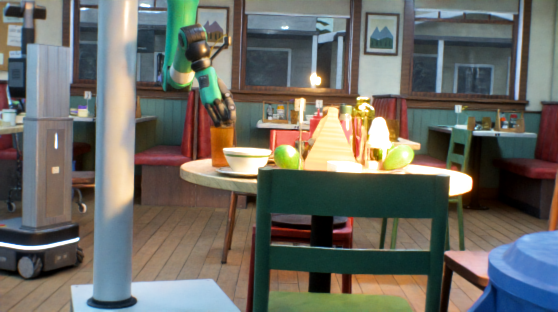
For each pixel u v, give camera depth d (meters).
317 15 7.358
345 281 2.781
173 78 2.299
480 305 1.182
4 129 3.955
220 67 7.328
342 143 2.163
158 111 7.352
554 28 7.328
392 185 1.426
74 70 7.419
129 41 2.180
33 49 3.634
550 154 6.882
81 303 2.249
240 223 5.488
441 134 7.392
